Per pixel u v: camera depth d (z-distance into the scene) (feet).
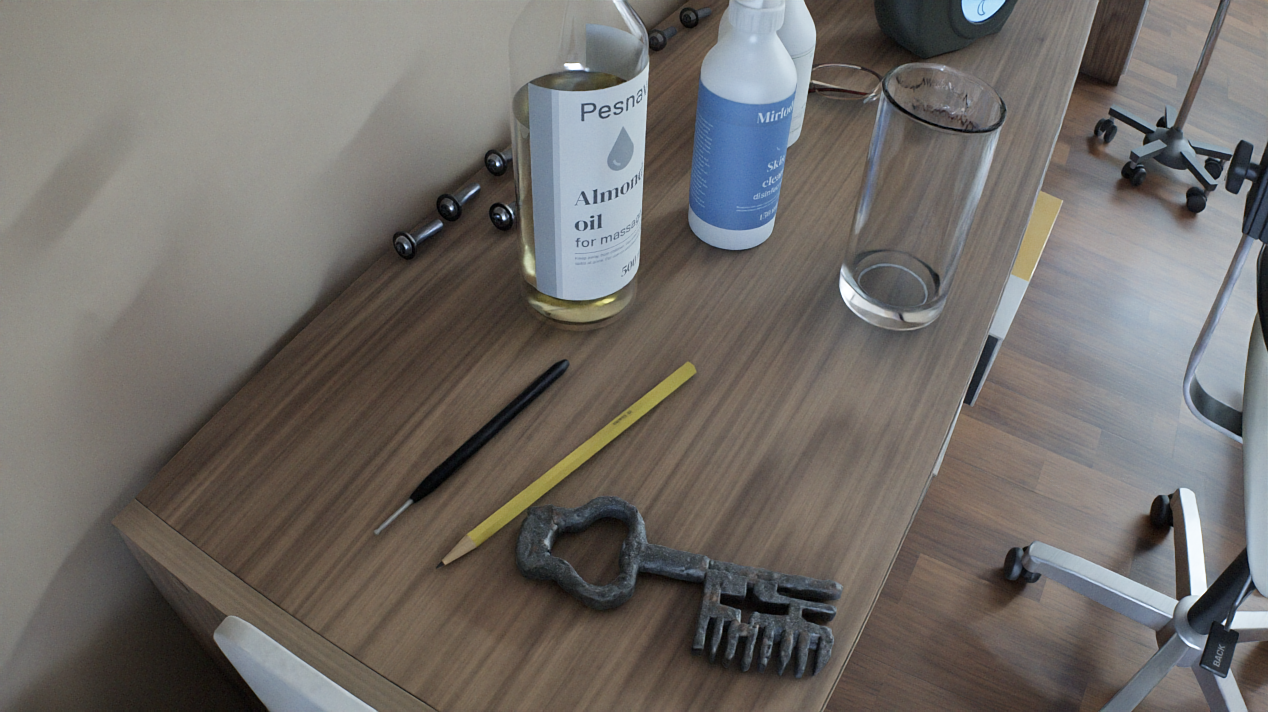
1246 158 2.412
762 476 1.465
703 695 1.209
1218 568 4.340
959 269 1.827
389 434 1.480
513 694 1.194
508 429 1.502
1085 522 4.543
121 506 1.391
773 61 1.556
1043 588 4.270
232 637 1.098
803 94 1.980
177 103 1.215
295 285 1.633
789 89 1.590
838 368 1.628
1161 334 5.546
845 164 2.046
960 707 3.841
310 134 1.513
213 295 1.443
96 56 1.045
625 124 1.373
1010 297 3.012
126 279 1.250
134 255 1.249
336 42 1.473
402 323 1.649
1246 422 2.579
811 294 1.752
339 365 1.573
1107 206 6.452
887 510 1.429
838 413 1.559
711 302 1.723
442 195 1.818
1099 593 3.892
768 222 1.803
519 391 1.557
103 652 1.437
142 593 1.501
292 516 1.359
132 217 1.218
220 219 1.394
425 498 1.401
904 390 1.601
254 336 1.578
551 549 1.355
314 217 1.610
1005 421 4.995
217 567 1.285
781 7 1.504
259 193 1.455
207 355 1.480
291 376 1.549
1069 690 3.887
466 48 1.818
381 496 1.398
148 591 1.516
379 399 1.528
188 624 1.535
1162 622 3.727
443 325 1.650
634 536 1.332
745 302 1.728
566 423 1.517
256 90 1.353
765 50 1.546
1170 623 3.675
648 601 1.305
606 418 1.528
